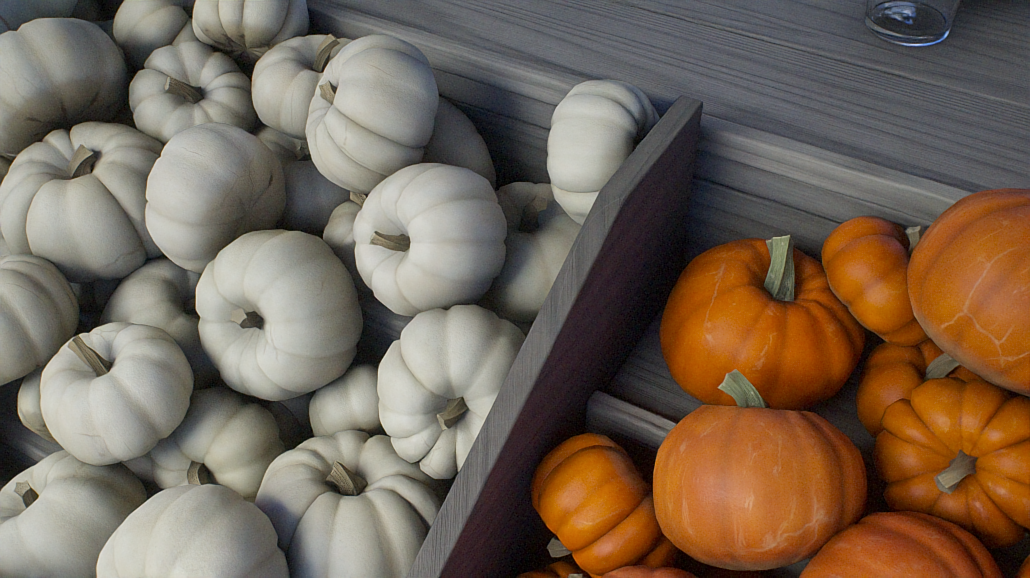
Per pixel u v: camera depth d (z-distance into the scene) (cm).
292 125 80.6
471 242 68.8
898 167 75.1
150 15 86.2
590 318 65.5
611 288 67.2
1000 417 58.4
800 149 72.8
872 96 82.0
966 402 59.5
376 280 71.1
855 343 68.7
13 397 85.6
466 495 58.7
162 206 72.9
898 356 68.8
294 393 73.3
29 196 76.0
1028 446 57.8
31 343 72.5
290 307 69.7
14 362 72.0
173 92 80.5
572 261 62.6
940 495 59.5
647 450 70.5
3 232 77.4
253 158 74.9
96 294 83.1
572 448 64.3
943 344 59.5
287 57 81.1
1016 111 80.4
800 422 57.0
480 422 66.4
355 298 74.5
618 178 64.9
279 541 64.8
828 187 72.7
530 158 85.5
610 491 61.1
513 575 70.1
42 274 74.0
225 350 72.1
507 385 60.6
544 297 75.1
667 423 69.4
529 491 66.7
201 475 71.2
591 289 63.6
